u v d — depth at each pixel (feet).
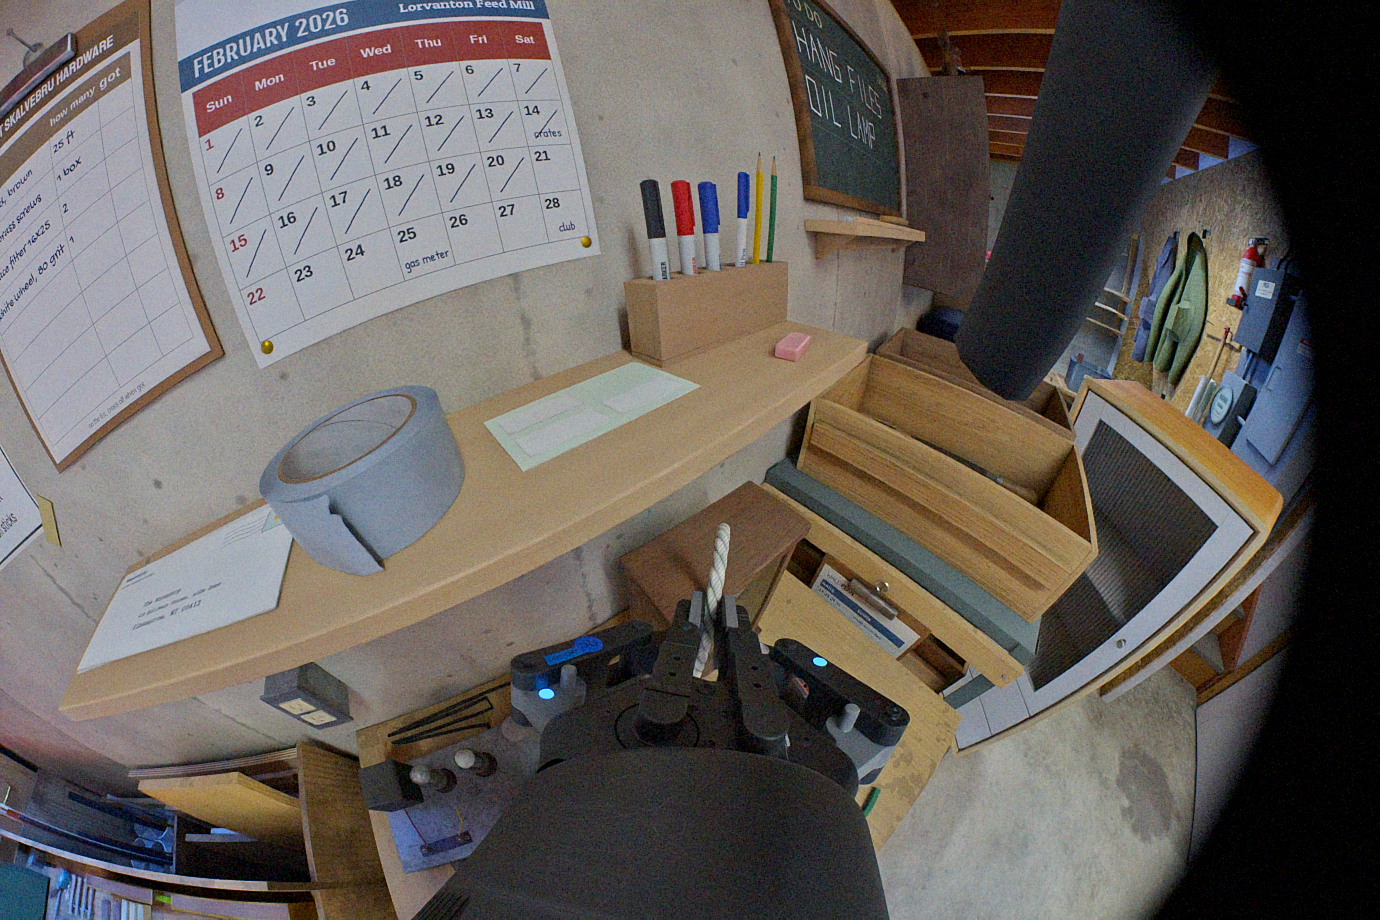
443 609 0.437
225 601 0.407
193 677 0.284
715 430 0.577
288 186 0.476
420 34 0.412
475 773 0.991
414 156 0.566
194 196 0.374
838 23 0.648
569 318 0.907
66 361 0.296
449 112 0.544
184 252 0.407
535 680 0.296
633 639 0.364
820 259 1.325
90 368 0.347
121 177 0.237
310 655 0.369
